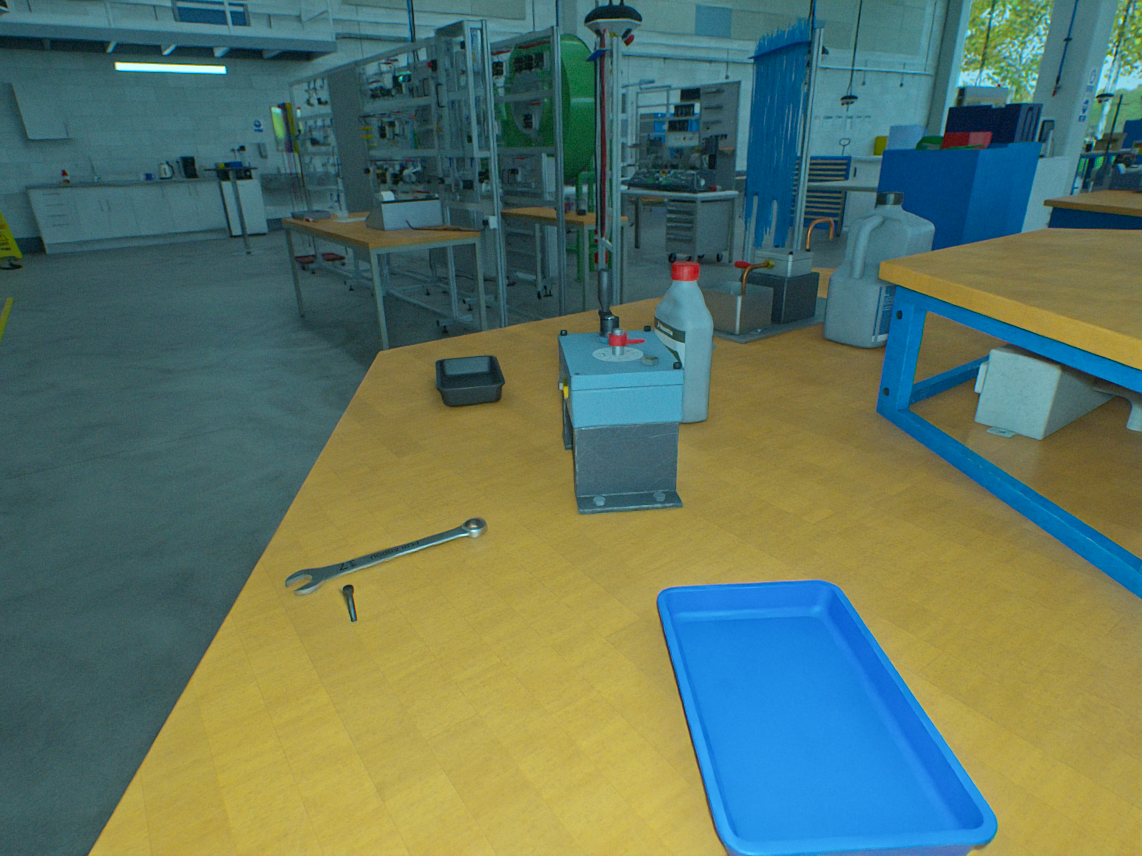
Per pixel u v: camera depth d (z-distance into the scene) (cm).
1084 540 65.4
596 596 62.1
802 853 36.5
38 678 176.6
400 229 433.6
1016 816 41.1
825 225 989.2
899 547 68.2
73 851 132.4
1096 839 39.7
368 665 54.5
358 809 42.6
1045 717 48.0
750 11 1621.8
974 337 137.4
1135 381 59.0
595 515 75.5
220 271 773.7
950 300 79.8
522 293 617.7
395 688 52.1
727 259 764.2
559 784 43.9
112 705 167.3
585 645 56.0
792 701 49.4
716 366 124.0
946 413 100.5
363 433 98.9
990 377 93.8
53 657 183.8
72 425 342.0
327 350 458.3
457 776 44.7
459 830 41.2
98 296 654.0
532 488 81.8
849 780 43.2
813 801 41.9
